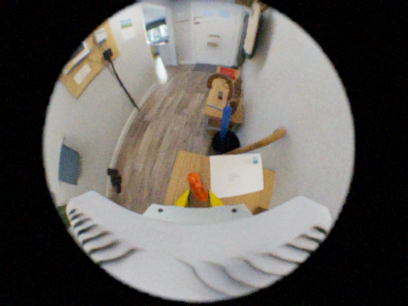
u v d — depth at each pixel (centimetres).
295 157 16.1
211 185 23.4
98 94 45.6
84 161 42.7
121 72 62.8
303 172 11.6
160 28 124.4
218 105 73.0
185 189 23.1
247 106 66.8
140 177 98.4
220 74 28.1
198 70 171.7
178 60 183.5
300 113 14.2
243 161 25.3
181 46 137.0
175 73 170.1
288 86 17.4
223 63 172.1
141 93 124.0
